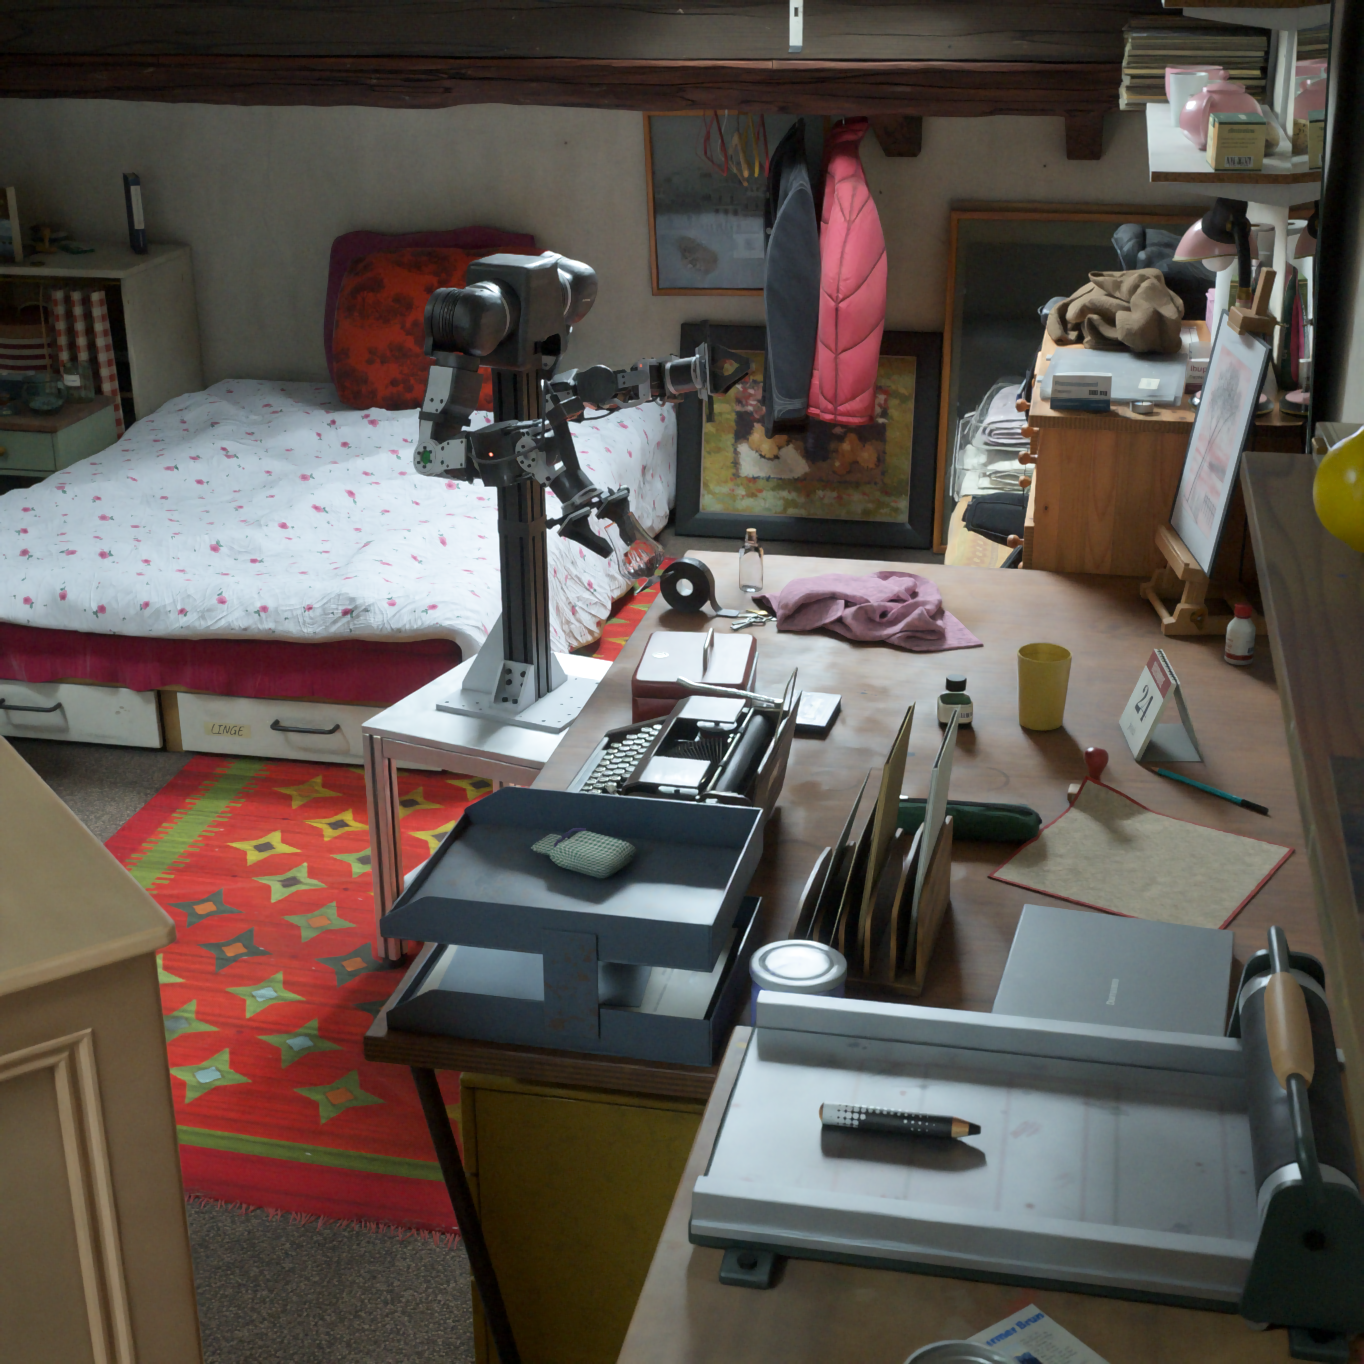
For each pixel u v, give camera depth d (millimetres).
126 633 4319
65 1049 1469
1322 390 2860
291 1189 2984
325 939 3691
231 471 5086
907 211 5621
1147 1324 1443
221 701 4408
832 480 5860
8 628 4445
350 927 3733
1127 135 5426
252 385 6031
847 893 2102
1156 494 3287
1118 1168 1565
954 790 2531
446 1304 2744
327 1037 3377
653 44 4817
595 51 4853
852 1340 1430
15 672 4476
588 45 4851
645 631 3079
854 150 5072
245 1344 2672
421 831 4110
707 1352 1420
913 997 2062
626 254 5833
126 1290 1558
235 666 4349
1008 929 2194
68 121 6042
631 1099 2125
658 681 2693
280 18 4984
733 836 2138
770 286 5088
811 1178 1556
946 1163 1573
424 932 1960
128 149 6035
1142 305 3567
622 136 5711
